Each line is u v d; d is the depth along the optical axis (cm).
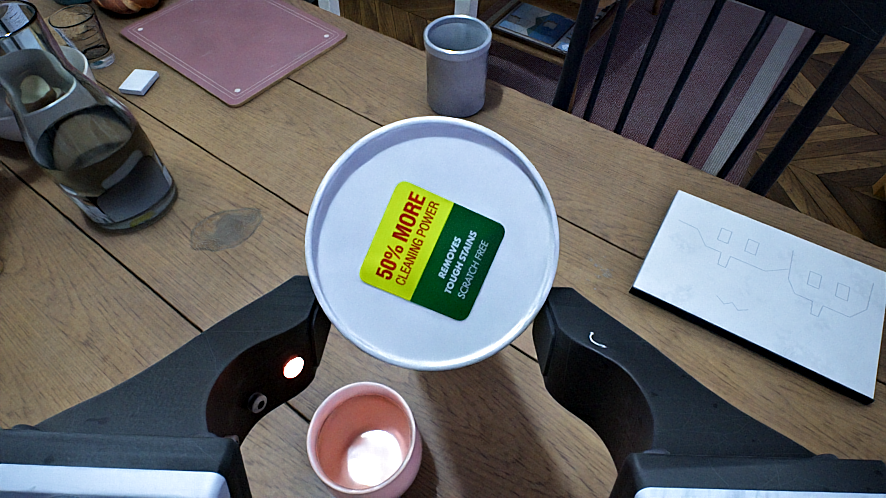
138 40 73.2
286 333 11.5
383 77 68.1
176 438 7.5
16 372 44.2
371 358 44.6
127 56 71.8
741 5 215.4
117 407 9.1
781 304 45.8
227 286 49.1
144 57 71.6
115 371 44.1
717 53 195.3
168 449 7.3
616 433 11.4
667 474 7.4
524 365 44.0
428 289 12.9
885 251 50.5
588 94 181.6
